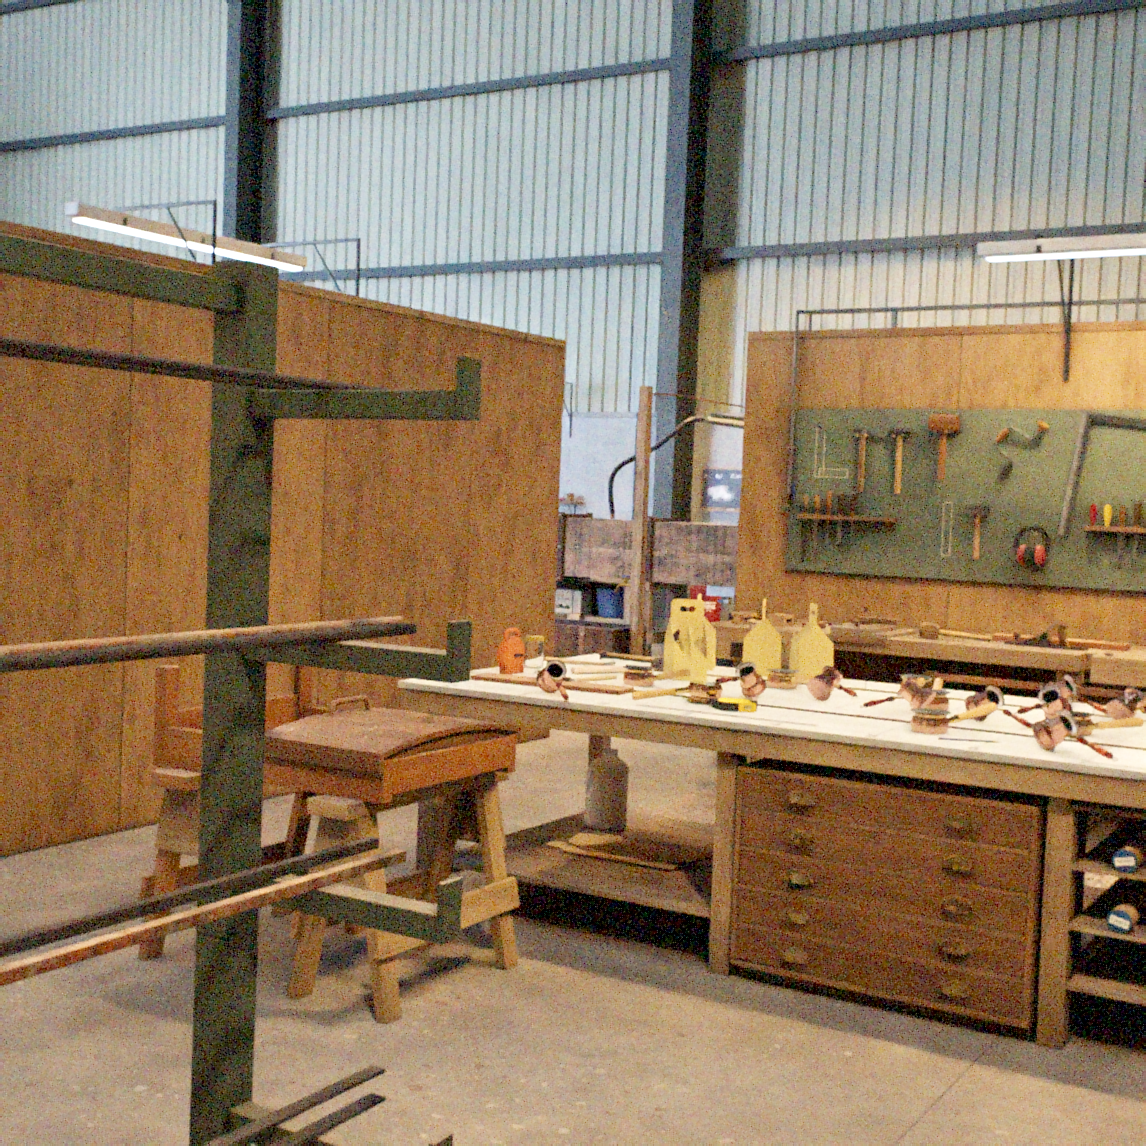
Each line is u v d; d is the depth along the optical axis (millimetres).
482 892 4563
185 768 4513
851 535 7896
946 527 7667
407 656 1864
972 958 4250
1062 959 4153
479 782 4654
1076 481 7317
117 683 6224
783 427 8134
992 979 4223
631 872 5164
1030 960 4168
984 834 4226
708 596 15134
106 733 6190
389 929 1886
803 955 4501
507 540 8645
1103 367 7280
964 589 7644
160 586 6394
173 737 4536
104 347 6067
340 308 7283
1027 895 4168
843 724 4608
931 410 7696
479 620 8448
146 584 6327
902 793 4345
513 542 8700
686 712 4732
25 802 5866
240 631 1884
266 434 2021
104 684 6165
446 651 1834
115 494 6157
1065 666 6654
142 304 6223
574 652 10626
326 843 4216
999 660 6801
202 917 1773
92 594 6085
